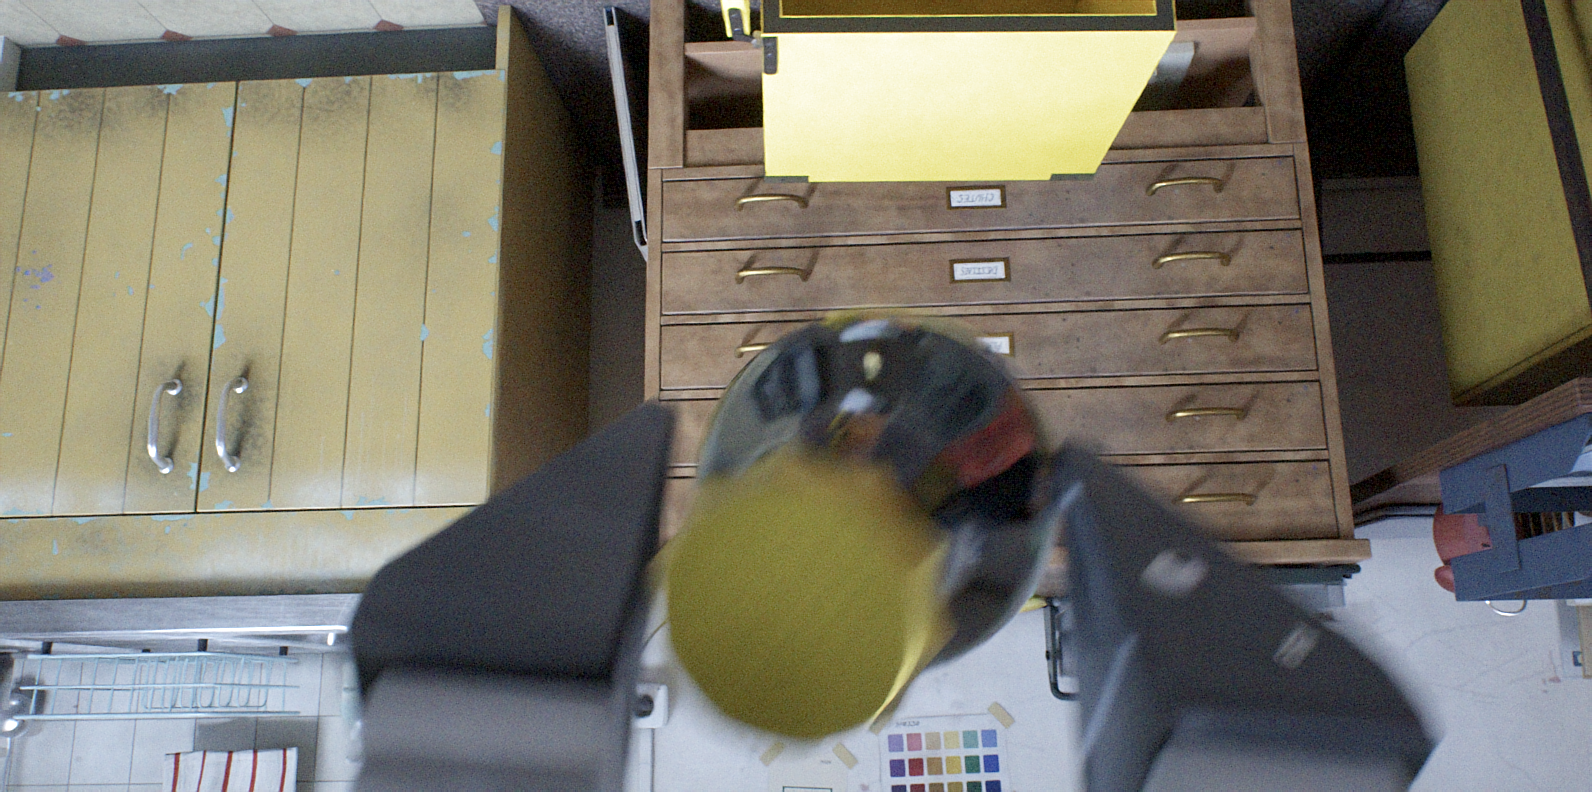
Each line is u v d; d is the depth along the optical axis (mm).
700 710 111
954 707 2161
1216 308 1702
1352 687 128
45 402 1777
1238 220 1733
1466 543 1616
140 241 1827
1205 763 122
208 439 1749
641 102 2033
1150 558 148
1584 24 1449
